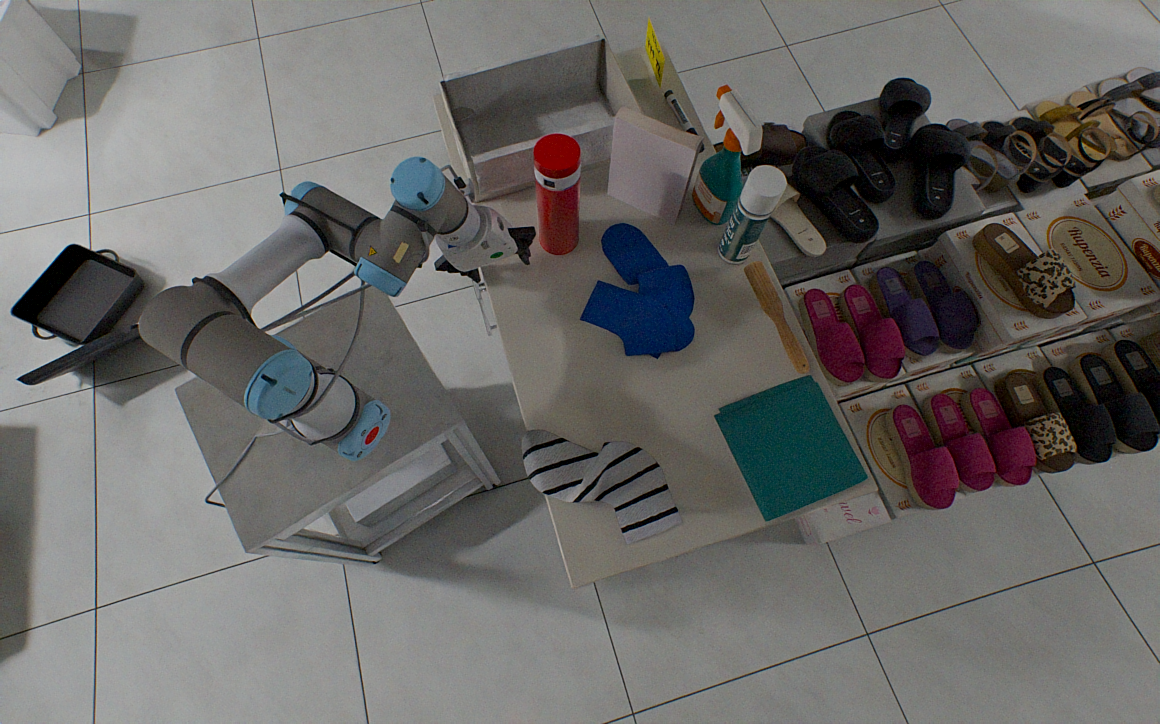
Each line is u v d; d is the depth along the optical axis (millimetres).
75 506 1642
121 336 1613
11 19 1919
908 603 1521
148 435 1709
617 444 901
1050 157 1695
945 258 1561
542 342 972
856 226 1433
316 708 1459
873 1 2263
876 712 1438
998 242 1463
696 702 1450
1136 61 2129
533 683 1470
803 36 2209
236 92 2155
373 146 2061
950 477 1455
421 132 2079
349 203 767
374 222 750
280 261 717
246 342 625
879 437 1565
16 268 1909
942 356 1528
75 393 1758
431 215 746
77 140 2085
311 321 1104
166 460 1682
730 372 949
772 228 1487
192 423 1038
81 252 1878
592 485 863
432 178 719
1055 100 1809
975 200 1552
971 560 1556
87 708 1471
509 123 1126
